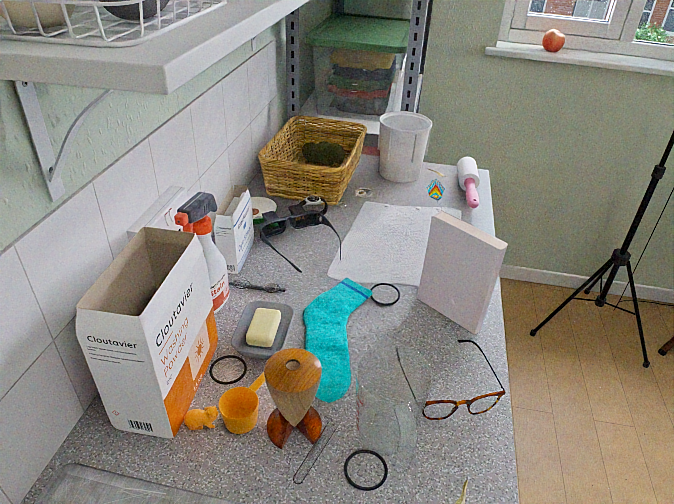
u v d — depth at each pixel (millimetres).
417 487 646
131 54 372
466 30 1872
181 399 693
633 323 2238
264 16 535
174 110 857
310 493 633
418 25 1266
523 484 1595
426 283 911
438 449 692
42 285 592
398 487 645
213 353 813
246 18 490
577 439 1738
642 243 2231
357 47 1377
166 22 464
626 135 1975
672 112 1889
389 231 1124
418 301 944
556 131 2023
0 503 565
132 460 657
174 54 376
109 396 646
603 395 1900
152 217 786
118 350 586
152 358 588
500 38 1969
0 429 553
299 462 668
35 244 570
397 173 1307
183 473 647
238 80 1105
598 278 2224
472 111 2045
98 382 632
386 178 1334
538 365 2013
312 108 1605
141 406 648
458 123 2085
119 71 360
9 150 519
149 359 589
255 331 816
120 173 718
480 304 839
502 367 819
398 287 974
